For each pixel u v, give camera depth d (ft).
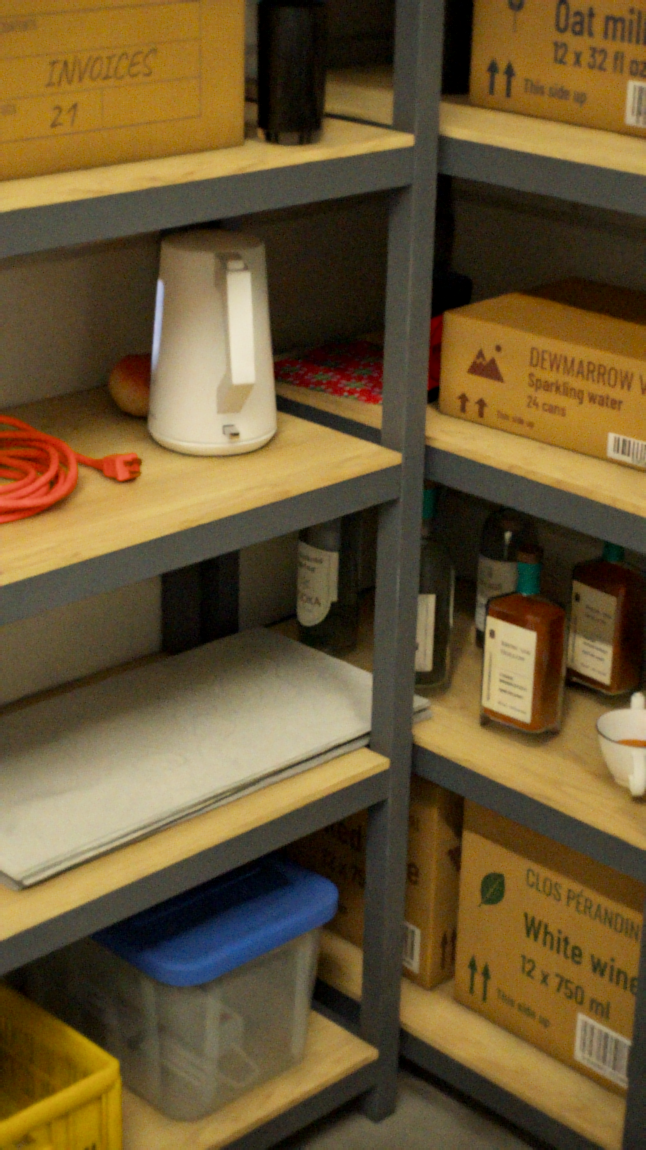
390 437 7.902
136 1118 8.407
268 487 7.478
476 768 8.354
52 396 8.461
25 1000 8.197
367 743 8.459
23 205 6.289
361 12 9.078
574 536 9.619
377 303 9.684
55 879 7.420
